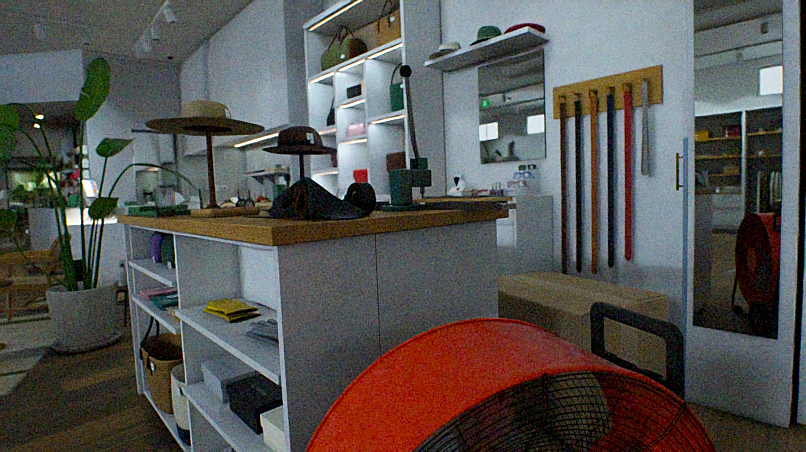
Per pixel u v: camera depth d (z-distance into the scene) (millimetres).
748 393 1681
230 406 1220
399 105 3311
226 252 1478
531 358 556
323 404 858
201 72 6013
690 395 1837
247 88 4907
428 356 624
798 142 1521
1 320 3561
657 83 2224
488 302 1233
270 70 4457
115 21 5058
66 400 2068
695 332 1809
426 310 1057
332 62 3853
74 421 1863
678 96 2172
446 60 3006
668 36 2183
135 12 4849
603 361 585
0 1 4367
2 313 3823
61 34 5341
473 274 1182
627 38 2330
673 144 2207
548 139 2725
